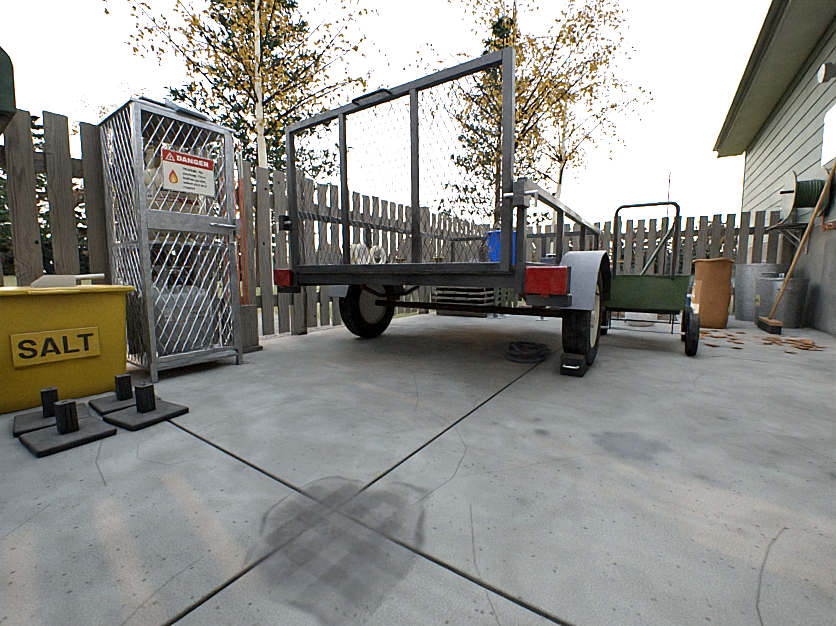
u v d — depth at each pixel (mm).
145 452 943
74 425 1009
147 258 1478
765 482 801
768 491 767
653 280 2073
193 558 590
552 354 2130
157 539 630
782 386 1498
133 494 760
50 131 1518
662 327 3204
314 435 1059
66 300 1283
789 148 4057
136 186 1447
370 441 1023
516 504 740
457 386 1526
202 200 1746
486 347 2332
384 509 725
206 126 1633
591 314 1816
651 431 1080
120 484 795
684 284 1992
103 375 1400
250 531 657
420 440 1030
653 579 548
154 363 1525
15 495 741
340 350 2234
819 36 3222
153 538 632
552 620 493
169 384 1531
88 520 673
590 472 858
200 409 1252
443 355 2104
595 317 1821
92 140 1640
